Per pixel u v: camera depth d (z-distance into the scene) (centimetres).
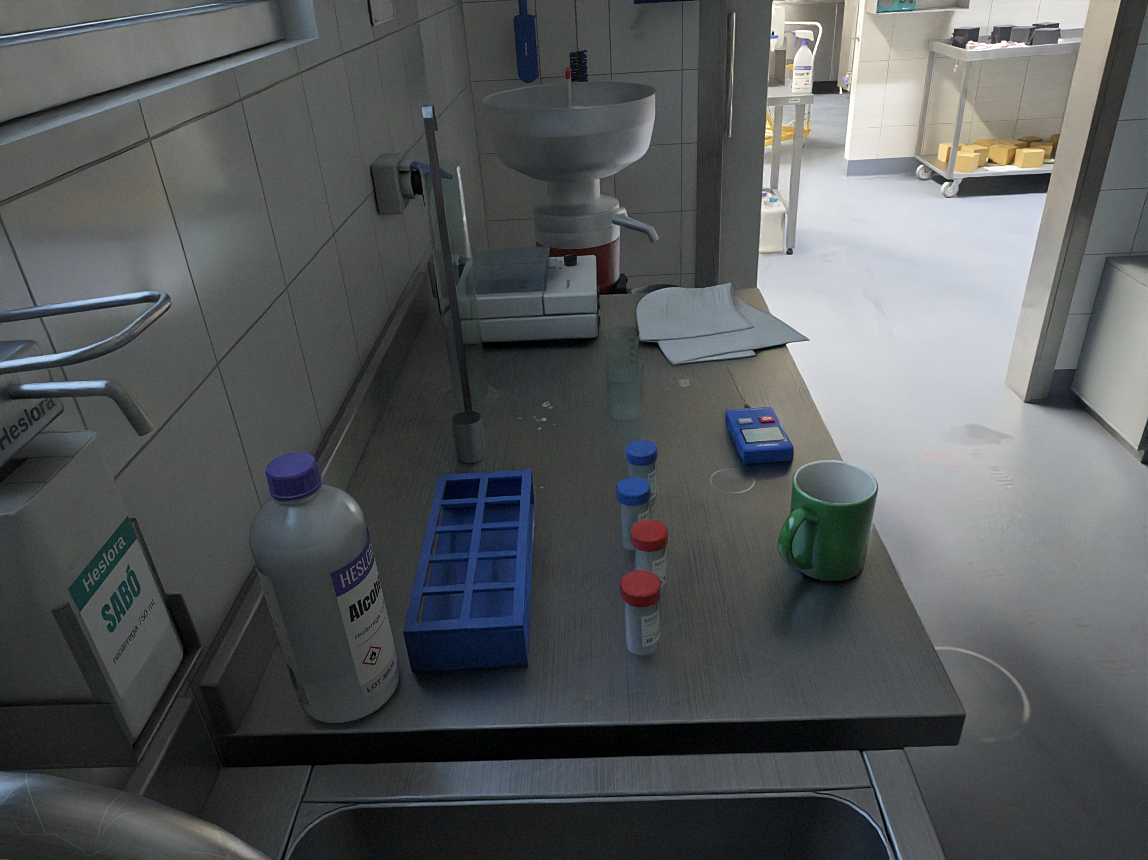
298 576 61.9
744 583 82.7
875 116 538.5
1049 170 493.7
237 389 80.7
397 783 64.8
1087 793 157.7
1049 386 283.2
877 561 84.6
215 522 75.1
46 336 53.5
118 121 62.5
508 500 88.8
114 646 45.6
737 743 69.7
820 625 77.2
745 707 69.4
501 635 72.7
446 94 198.4
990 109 535.8
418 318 143.4
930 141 546.0
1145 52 231.4
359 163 124.6
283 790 64.8
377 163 129.8
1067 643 190.5
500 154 174.3
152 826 24.3
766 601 80.3
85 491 43.7
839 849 63.9
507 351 133.7
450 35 207.2
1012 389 294.2
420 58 170.8
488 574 85.4
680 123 242.0
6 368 35.0
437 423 114.4
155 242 67.0
